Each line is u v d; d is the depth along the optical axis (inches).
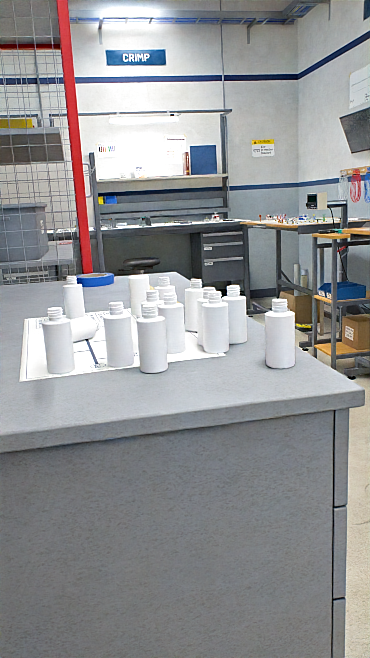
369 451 92.86
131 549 23.81
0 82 204.92
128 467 22.94
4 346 34.80
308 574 25.91
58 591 23.58
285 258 241.59
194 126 221.85
